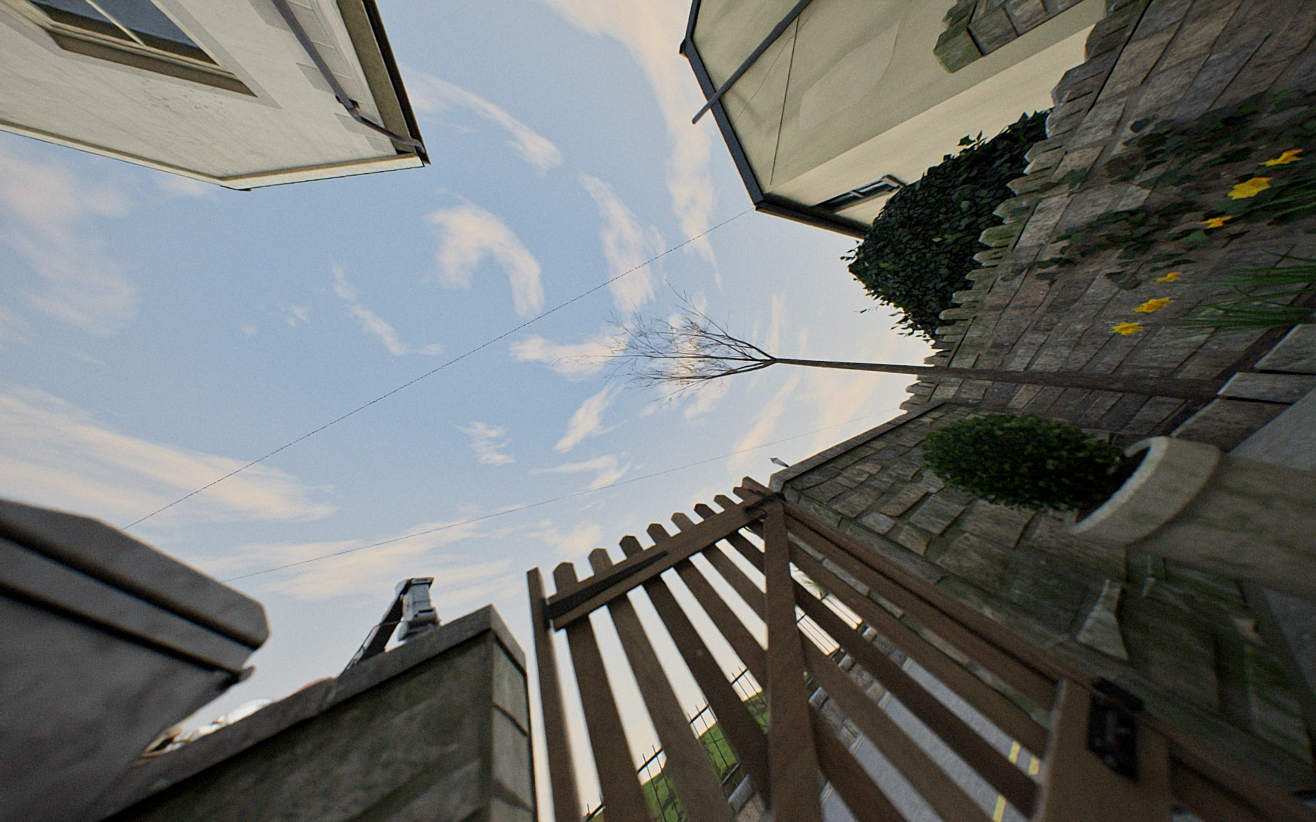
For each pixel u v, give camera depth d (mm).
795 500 1055
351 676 504
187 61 1947
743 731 439
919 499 964
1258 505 430
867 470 1160
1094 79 1280
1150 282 1297
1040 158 1451
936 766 399
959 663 723
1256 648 514
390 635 824
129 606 343
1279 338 1027
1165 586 636
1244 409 988
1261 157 1057
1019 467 632
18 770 258
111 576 339
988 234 1663
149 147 2682
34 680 278
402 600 872
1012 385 1743
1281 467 457
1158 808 349
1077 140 1352
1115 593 622
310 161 2972
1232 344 1186
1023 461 627
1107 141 1295
